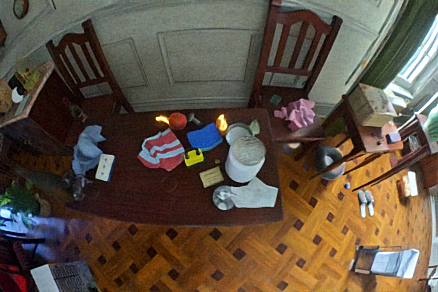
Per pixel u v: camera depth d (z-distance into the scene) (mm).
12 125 531
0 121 449
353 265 896
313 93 1302
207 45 897
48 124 731
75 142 856
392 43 449
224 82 1183
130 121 608
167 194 496
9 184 920
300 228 1112
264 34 759
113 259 915
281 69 960
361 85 666
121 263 912
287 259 1005
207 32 808
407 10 237
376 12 503
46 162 1192
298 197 1223
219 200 491
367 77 718
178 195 497
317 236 1077
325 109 1481
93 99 1021
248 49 933
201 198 497
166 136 584
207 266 977
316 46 793
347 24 654
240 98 1356
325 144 1446
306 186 1263
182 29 776
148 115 623
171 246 1026
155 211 469
